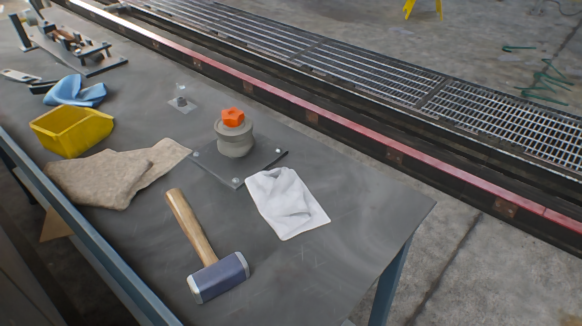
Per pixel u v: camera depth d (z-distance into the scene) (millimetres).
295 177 771
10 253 1253
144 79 1182
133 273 511
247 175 815
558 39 3471
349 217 734
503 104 2663
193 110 1039
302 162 862
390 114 2507
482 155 2192
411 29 3725
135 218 743
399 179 2096
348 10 4176
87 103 1035
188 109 1035
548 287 1579
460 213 1898
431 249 1736
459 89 2828
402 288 1589
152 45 3457
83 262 1723
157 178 821
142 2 4544
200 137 943
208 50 3380
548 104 2643
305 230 704
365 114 2597
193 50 3387
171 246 690
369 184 802
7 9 4448
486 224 1841
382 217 732
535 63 3119
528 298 1543
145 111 1040
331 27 3809
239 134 791
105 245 548
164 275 644
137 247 690
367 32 3691
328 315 584
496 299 1543
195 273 602
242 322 578
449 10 4108
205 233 711
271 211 739
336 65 3211
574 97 2706
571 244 1692
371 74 3047
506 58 3199
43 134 853
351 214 739
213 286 589
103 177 797
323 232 707
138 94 1112
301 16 4065
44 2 2804
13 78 1179
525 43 3420
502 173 2127
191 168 854
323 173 832
